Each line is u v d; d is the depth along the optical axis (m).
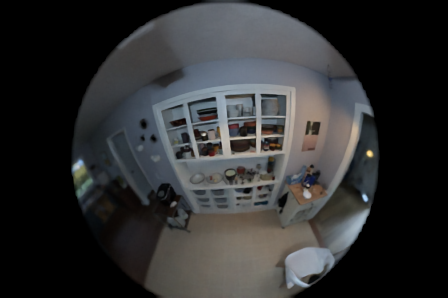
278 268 0.659
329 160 0.871
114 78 0.264
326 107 0.710
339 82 0.398
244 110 0.898
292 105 0.766
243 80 0.710
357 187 1.031
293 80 0.646
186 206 1.702
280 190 1.394
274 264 0.738
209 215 1.738
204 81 0.722
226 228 1.455
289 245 0.931
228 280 0.635
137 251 0.792
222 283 0.593
